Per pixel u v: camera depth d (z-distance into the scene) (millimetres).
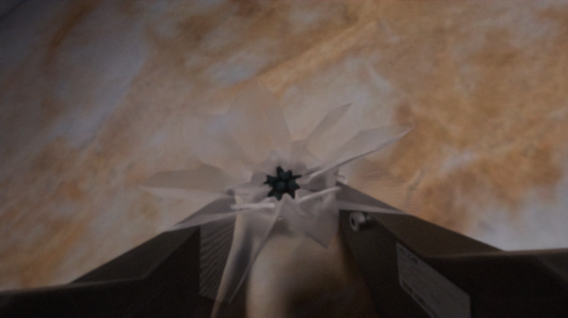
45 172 147
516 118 132
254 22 167
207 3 176
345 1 166
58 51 175
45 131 155
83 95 161
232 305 117
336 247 121
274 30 164
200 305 69
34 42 179
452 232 54
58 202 140
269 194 115
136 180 140
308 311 114
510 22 150
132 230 132
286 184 115
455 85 141
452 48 148
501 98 136
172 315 57
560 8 150
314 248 121
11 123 159
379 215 66
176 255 59
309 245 122
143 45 170
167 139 146
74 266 129
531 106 133
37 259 132
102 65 167
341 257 119
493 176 124
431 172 128
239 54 160
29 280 129
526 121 131
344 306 113
